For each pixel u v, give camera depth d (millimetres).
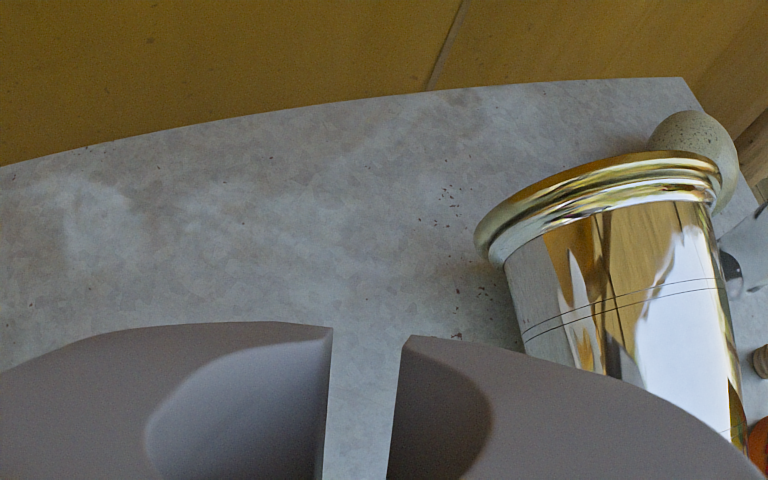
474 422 55
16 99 553
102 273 230
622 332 174
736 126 1341
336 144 284
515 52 800
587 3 739
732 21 876
